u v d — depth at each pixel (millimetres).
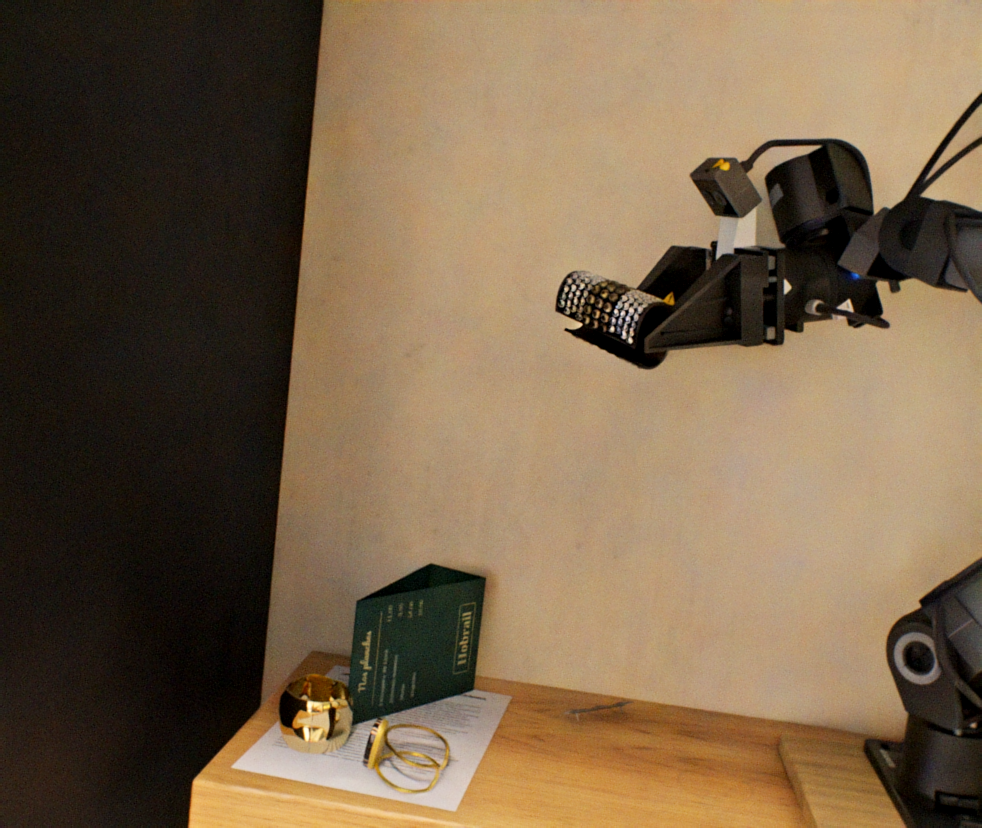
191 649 890
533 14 1009
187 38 744
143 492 762
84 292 646
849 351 1001
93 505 690
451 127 1027
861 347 1000
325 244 1052
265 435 1012
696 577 1037
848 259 875
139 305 721
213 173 816
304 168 1031
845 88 981
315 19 1010
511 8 1011
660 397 1026
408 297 1047
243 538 985
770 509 1023
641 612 1047
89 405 669
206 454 871
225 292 869
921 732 827
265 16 883
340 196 1046
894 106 977
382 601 919
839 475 1012
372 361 1057
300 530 1081
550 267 1028
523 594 1059
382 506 1068
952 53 968
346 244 1049
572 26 1005
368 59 1031
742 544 1029
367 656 916
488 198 1029
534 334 1035
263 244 944
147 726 819
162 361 767
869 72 977
